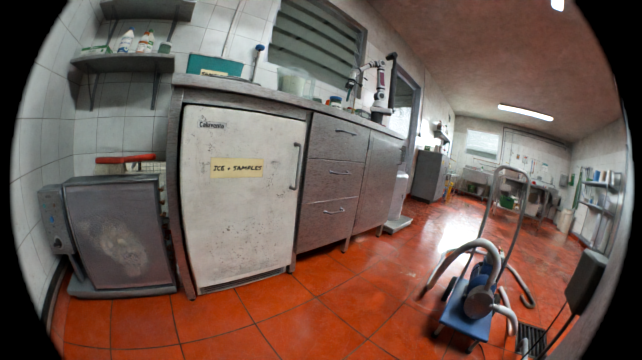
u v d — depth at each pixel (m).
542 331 0.292
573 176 1.887
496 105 3.124
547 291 0.569
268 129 0.667
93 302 0.273
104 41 0.327
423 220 2.200
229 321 0.585
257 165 0.674
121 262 0.406
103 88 0.459
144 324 0.379
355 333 0.630
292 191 0.812
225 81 0.516
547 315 0.367
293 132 0.742
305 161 0.852
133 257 0.447
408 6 1.419
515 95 2.213
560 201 2.311
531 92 1.745
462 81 2.835
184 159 0.493
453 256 0.626
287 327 0.628
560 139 2.332
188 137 0.485
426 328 0.630
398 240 1.581
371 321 0.700
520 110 2.532
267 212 0.752
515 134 3.667
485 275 0.576
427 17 1.498
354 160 1.065
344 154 0.997
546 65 0.901
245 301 0.720
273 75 1.187
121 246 0.408
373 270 1.113
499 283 0.868
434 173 2.996
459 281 0.787
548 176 2.833
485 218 0.769
